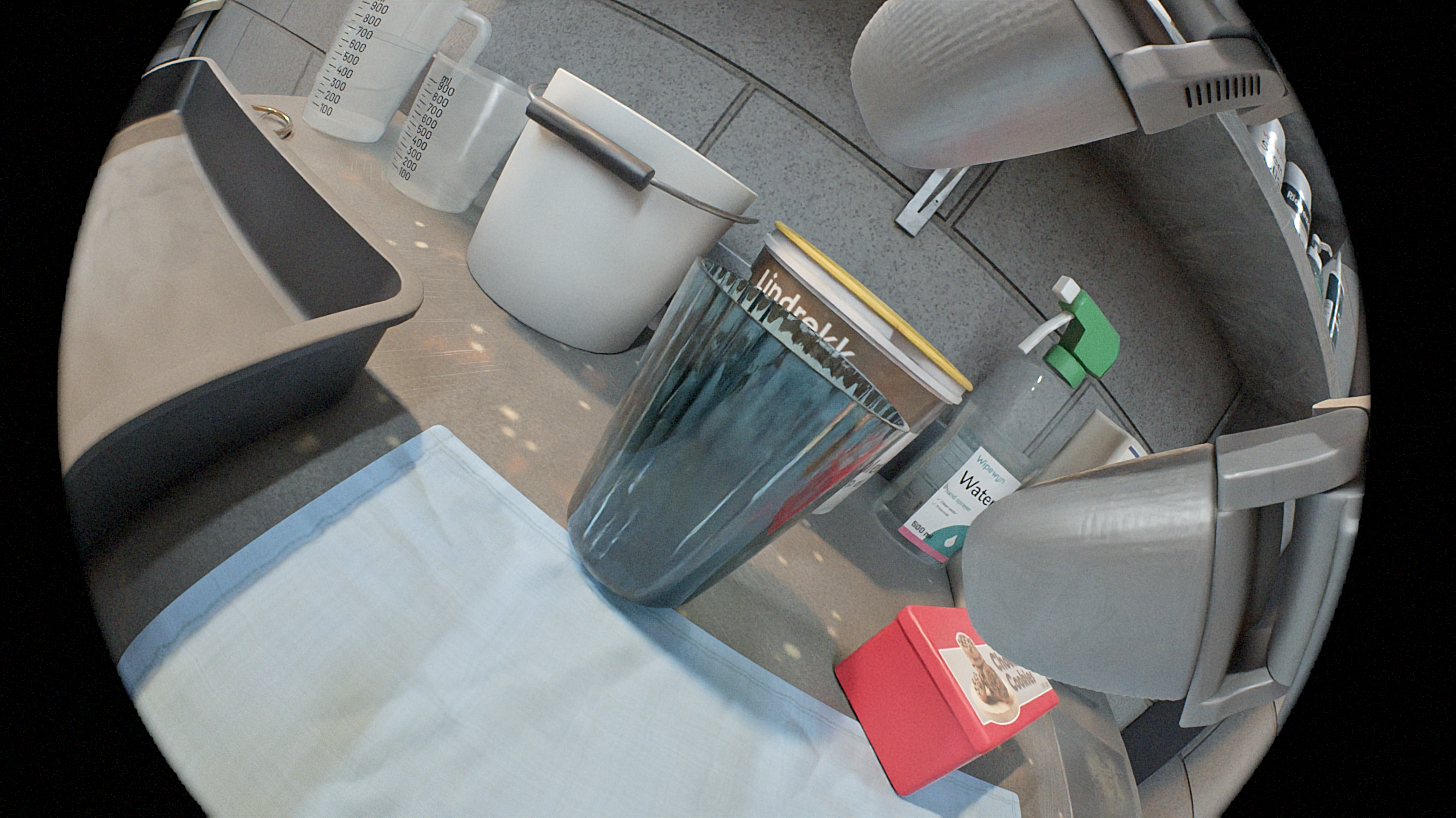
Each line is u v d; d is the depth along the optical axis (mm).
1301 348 214
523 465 207
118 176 85
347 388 155
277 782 55
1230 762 272
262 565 96
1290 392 273
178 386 66
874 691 198
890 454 323
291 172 159
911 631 197
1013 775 219
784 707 183
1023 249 439
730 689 176
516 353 270
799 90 438
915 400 287
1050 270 439
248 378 96
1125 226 404
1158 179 310
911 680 188
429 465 171
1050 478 369
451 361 227
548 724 123
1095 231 415
